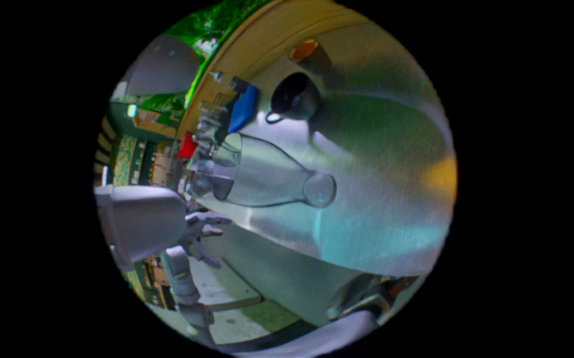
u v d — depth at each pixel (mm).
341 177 237
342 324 123
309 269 1118
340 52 267
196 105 928
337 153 250
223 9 330
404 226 141
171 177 3412
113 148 2127
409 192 146
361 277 427
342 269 910
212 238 2778
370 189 195
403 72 144
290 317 990
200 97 829
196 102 887
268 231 342
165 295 1262
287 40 402
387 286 206
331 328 127
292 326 855
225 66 565
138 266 2357
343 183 232
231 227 2230
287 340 634
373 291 205
